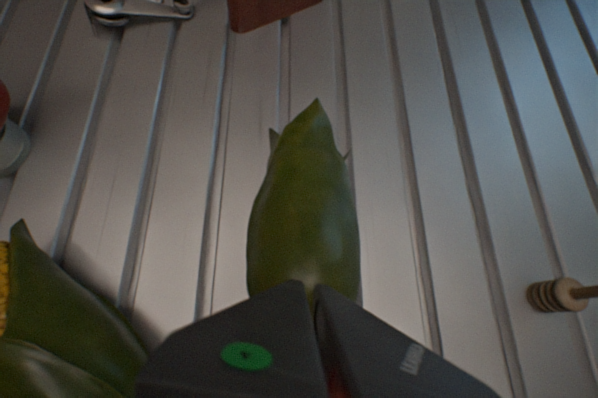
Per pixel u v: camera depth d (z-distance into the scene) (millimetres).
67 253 208
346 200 171
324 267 139
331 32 291
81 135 239
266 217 157
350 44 287
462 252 222
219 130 261
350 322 74
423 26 300
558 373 198
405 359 59
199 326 57
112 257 208
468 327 205
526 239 228
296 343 58
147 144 240
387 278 213
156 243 213
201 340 52
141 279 204
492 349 201
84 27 277
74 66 262
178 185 229
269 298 80
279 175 173
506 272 219
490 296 224
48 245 209
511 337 205
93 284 202
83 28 277
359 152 247
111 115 247
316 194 161
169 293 202
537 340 204
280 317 69
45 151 233
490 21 308
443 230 228
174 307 200
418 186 239
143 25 282
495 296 221
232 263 211
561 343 204
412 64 282
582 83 285
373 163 244
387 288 211
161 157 236
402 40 292
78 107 248
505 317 211
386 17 316
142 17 285
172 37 286
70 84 255
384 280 213
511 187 243
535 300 206
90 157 246
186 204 224
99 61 265
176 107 253
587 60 295
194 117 250
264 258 146
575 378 197
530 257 224
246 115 254
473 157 251
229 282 207
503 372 196
